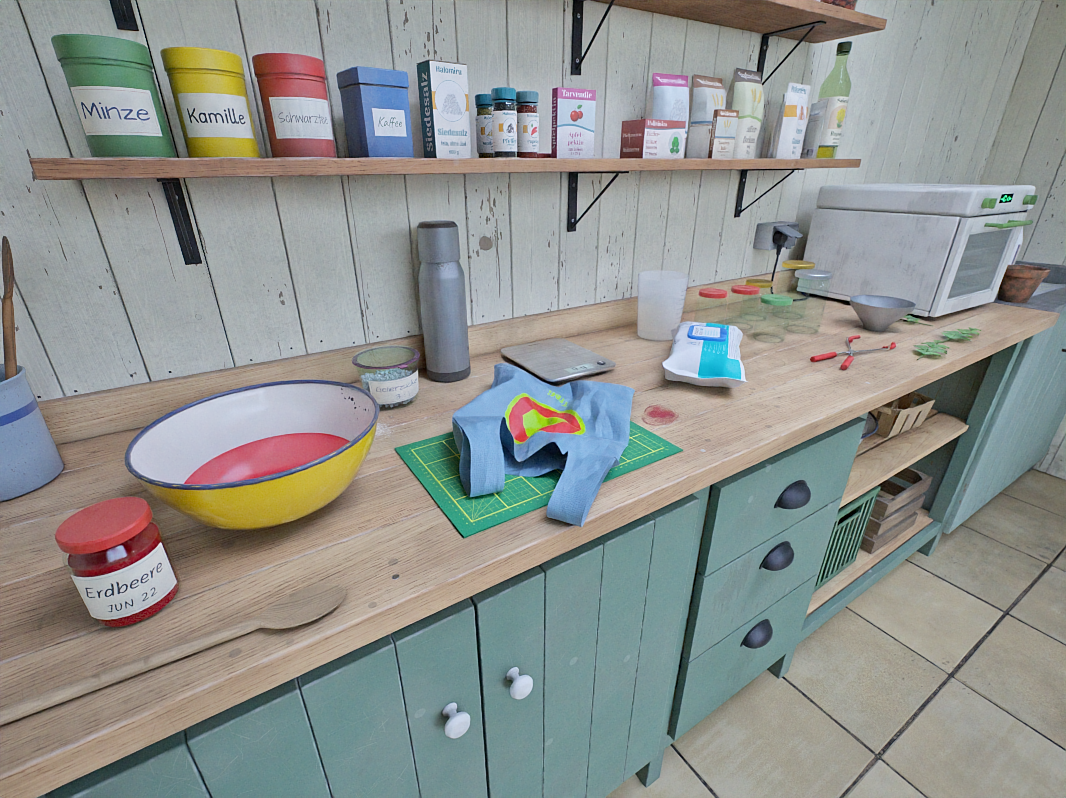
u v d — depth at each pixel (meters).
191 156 0.680
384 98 0.754
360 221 0.922
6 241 0.614
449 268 0.912
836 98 1.289
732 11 1.080
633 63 1.107
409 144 0.801
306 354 0.946
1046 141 2.034
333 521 0.604
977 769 1.168
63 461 0.737
